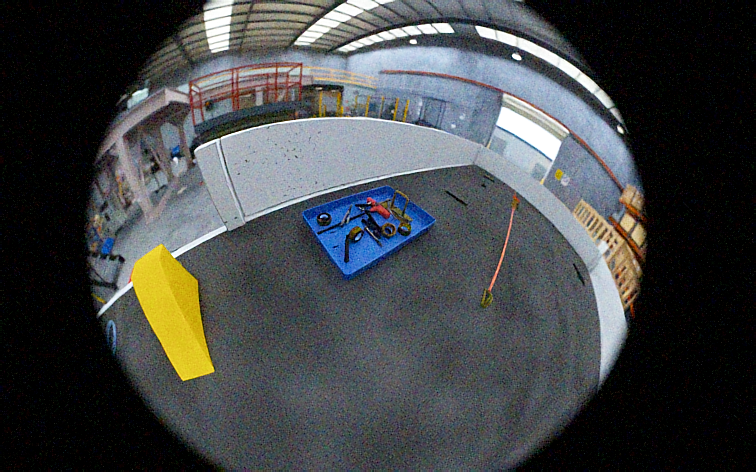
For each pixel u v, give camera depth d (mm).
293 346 202
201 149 178
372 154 555
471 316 271
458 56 4748
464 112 7284
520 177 1055
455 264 373
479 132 7301
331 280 305
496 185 1035
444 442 76
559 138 3048
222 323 189
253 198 374
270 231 370
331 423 116
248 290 252
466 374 180
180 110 1267
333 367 190
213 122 1537
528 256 441
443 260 378
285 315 238
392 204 480
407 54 6929
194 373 88
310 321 240
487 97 5475
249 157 296
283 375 162
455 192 667
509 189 1103
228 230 340
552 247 545
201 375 96
